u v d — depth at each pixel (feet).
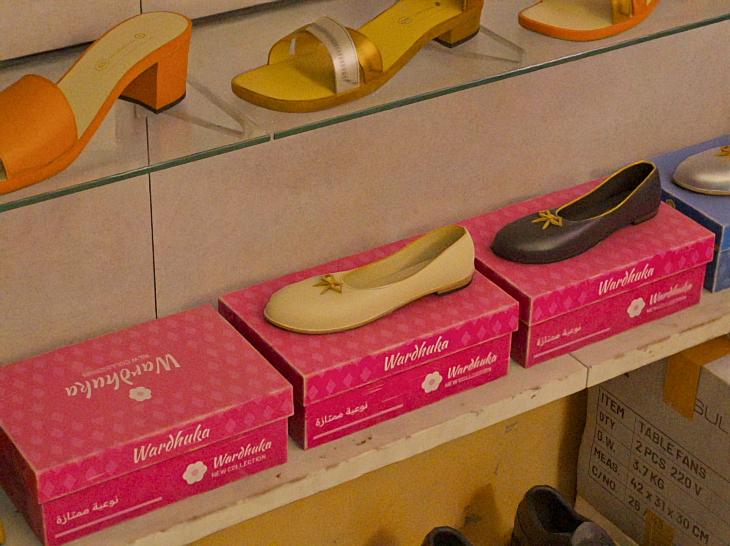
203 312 4.943
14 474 4.486
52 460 4.309
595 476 6.613
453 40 4.673
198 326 4.875
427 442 4.954
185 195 5.055
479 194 5.773
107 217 4.929
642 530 6.443
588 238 5.284
